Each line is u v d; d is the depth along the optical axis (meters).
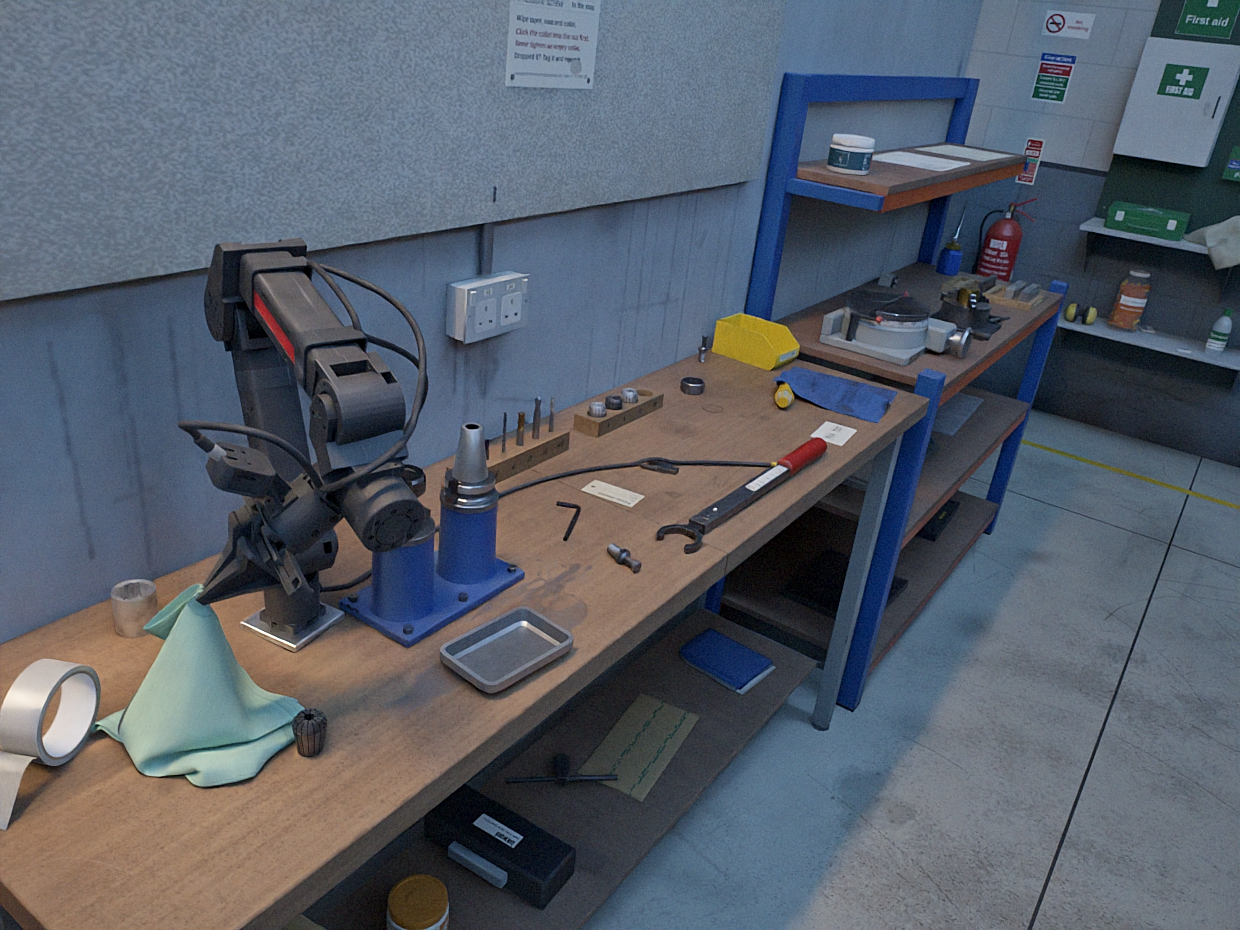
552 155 1.512
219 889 0.796
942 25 2.804
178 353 1.115
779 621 2.610
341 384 0.830
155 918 0.766
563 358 1.763
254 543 0.880
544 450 1.582
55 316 0.986
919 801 2.229
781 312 2.519
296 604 1.086
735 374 2.080
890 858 2.066
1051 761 2.402
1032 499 3.799
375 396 0.839
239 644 1.085
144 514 1.148
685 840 2.053
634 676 2.239
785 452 1.728
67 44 0.890
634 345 1.957
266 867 0.820
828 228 2.596
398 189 1.275
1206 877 2.108
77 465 1.058
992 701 2.598
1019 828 2.184
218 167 1.054
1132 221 4.035
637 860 1.759
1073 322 4.333
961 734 2.461
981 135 4.533
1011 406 3.211
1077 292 4.497
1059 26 4.217
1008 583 3.182
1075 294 4.505
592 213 1.691
